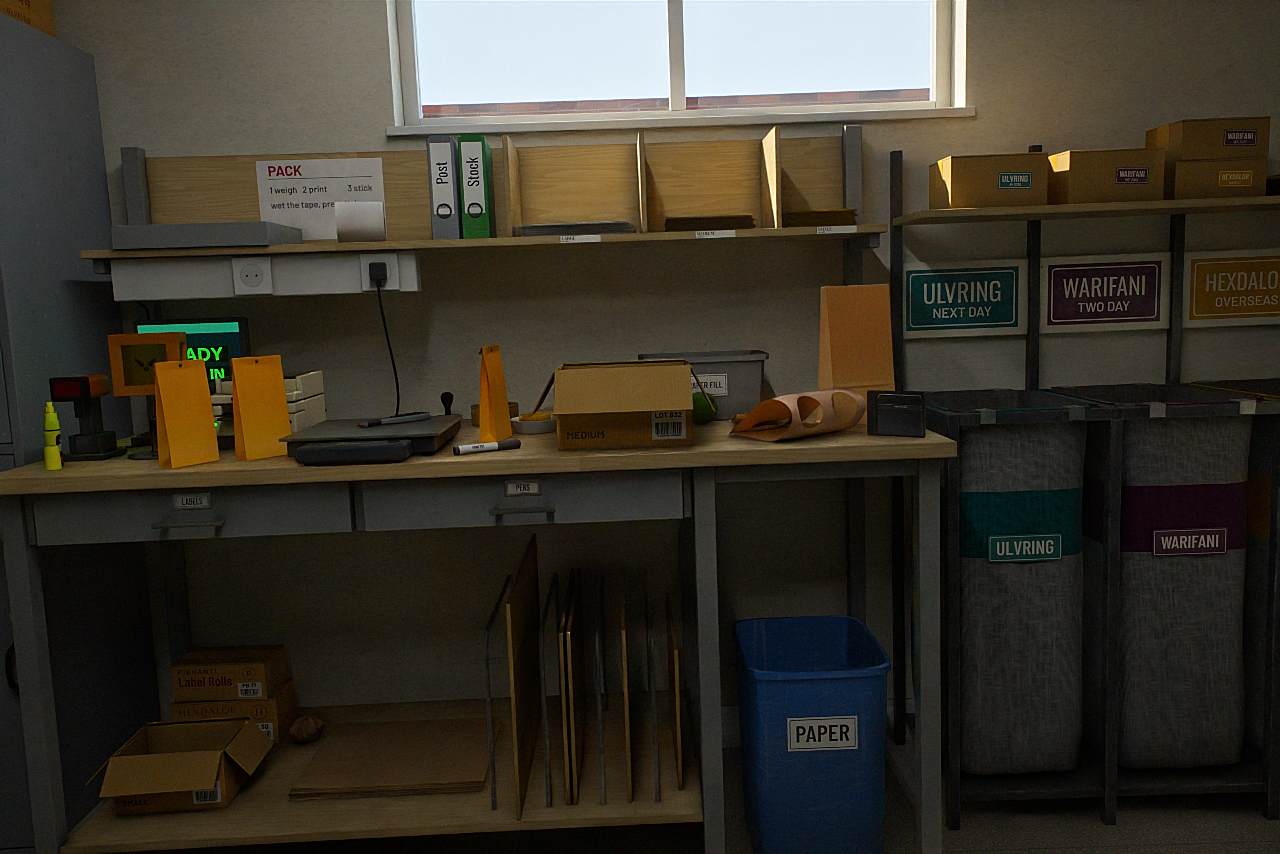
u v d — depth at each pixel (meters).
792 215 2.227
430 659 2.597
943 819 2.242
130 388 1.965
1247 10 2.448
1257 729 2.294
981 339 2.529
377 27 2.406
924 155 2.471
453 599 2.579
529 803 2.034
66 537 1.861
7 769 2.123
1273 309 2.508
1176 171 2.282
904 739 2.609
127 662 2.425
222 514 1.863
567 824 1.967
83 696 2.231
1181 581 2.169
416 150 2.408
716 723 1.944
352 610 2.577
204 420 1.919
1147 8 2.442
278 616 2.574
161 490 1.855
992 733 2.206
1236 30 2.453
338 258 2.219
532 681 2.277
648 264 2.488
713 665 1.930
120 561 2.407
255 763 2.110
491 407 2.044
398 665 2.597
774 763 2.003
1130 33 2.448
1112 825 2.200
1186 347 2.543
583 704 2.364
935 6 2.536
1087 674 2.335
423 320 2.492
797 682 1.975
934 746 1.959
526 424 2.146
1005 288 2.487
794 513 2.572
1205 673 2.202
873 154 2.468
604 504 1.877
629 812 1.984
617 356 2.513
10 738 2.115
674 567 2.582
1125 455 2.155
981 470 2.139
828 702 1.983
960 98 2.490
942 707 2.297
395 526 1.873
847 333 2.118
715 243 2.421
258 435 1.941
